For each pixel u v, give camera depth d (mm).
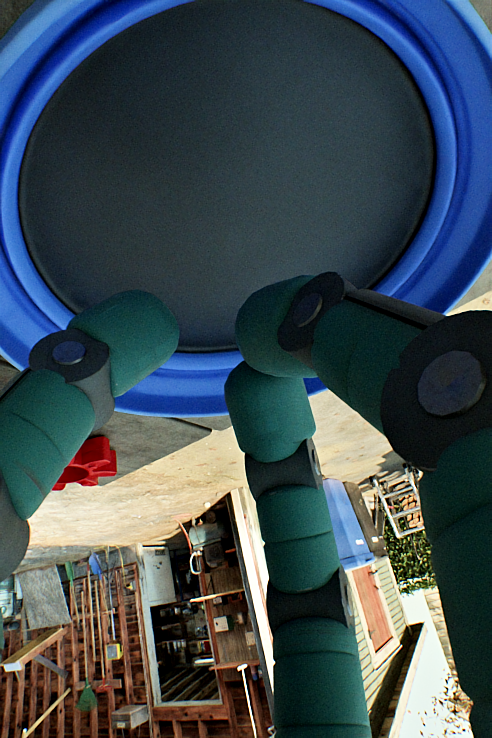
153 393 191
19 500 57
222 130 108
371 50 97
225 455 2811
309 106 107
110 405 83
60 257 134
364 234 157
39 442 62
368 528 4288
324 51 95
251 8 84
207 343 201
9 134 87
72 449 69
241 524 3521
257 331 79
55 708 5218
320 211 141
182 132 105
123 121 99
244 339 83
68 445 67
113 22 73
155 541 5438
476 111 103
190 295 164
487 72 87
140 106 97
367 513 4515
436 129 117
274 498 91
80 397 71
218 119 105
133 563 5128
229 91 99
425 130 122
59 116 94
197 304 170
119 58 86
